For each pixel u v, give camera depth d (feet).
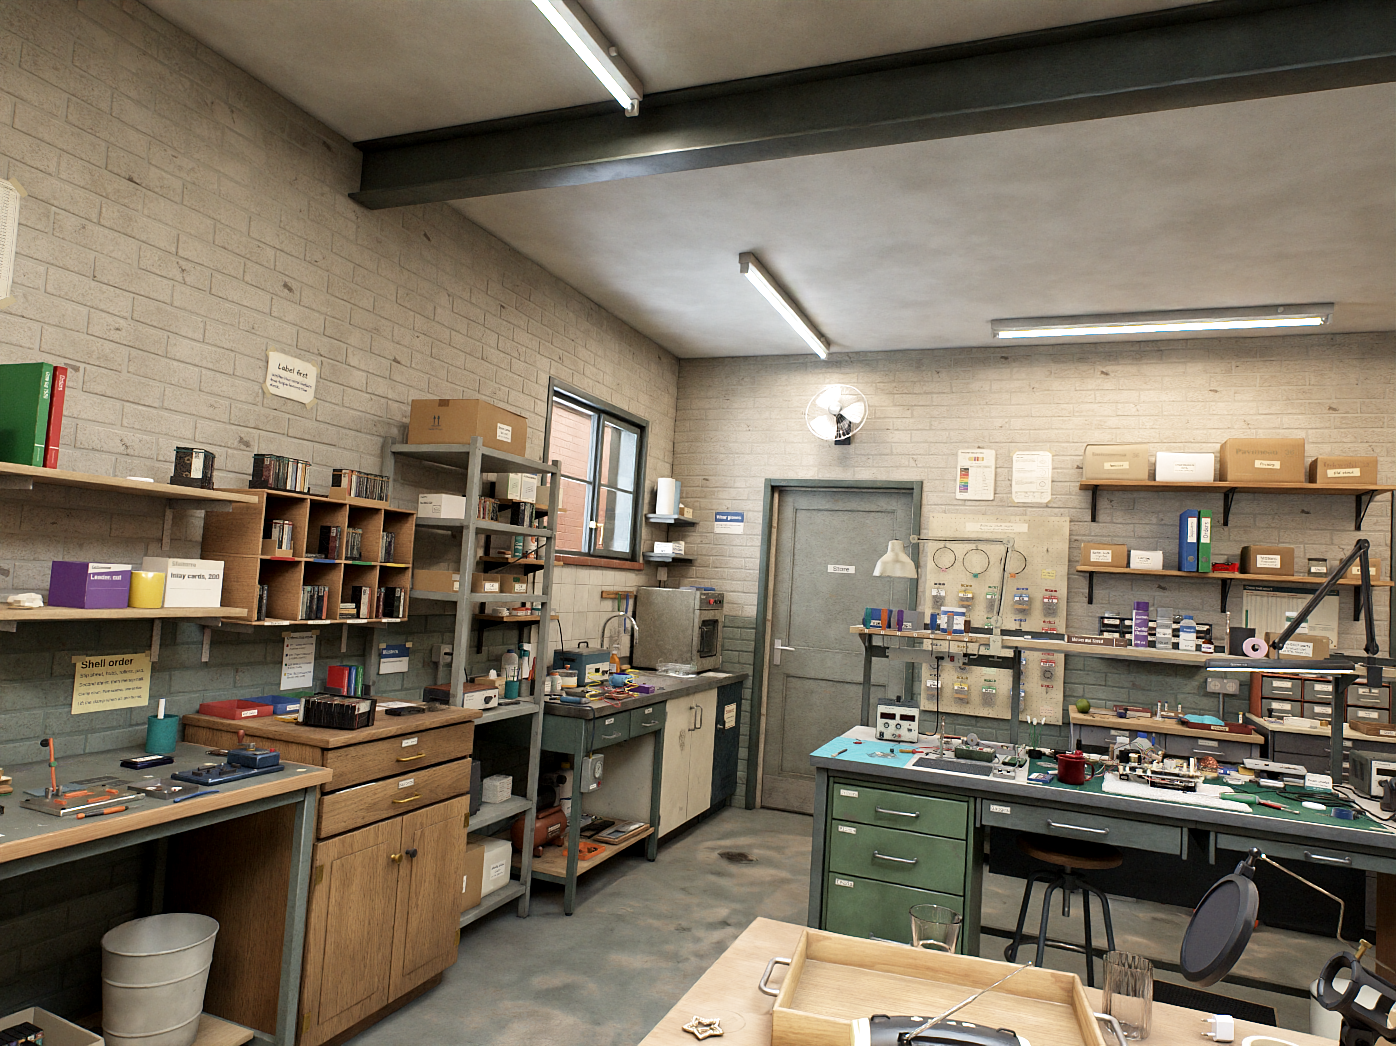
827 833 9.697
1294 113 8.490
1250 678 14.836
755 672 18.181
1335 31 6.828
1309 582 14.309
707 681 16.165
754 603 18.355
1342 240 11.246
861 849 9.493
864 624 11.496
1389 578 14.357
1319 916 9.785
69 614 6.645
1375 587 14.414
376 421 10.861
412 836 8.939
